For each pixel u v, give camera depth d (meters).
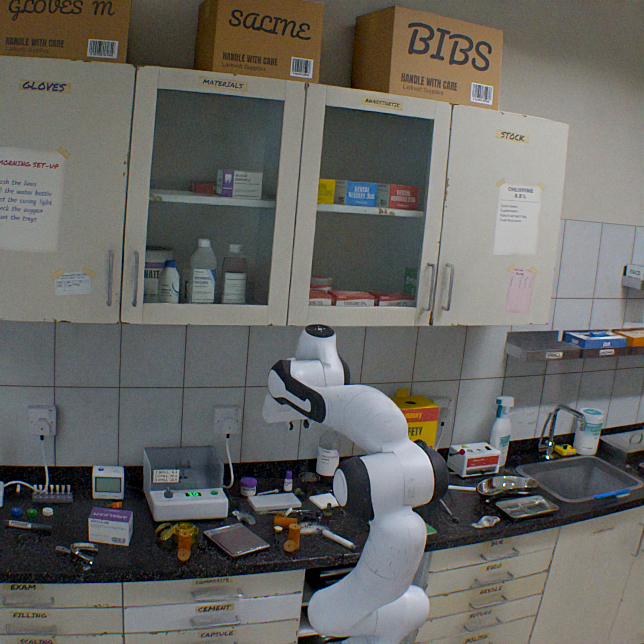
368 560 1.248
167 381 2.196
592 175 2.634
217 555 1.818
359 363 2.402
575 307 2.683
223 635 1.815
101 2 1.723
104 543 1.805
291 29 1.899
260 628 1.849
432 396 2.518
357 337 2.386
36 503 1.970
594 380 2.777
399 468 1.244
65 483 2.123
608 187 2.669
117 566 1.699
